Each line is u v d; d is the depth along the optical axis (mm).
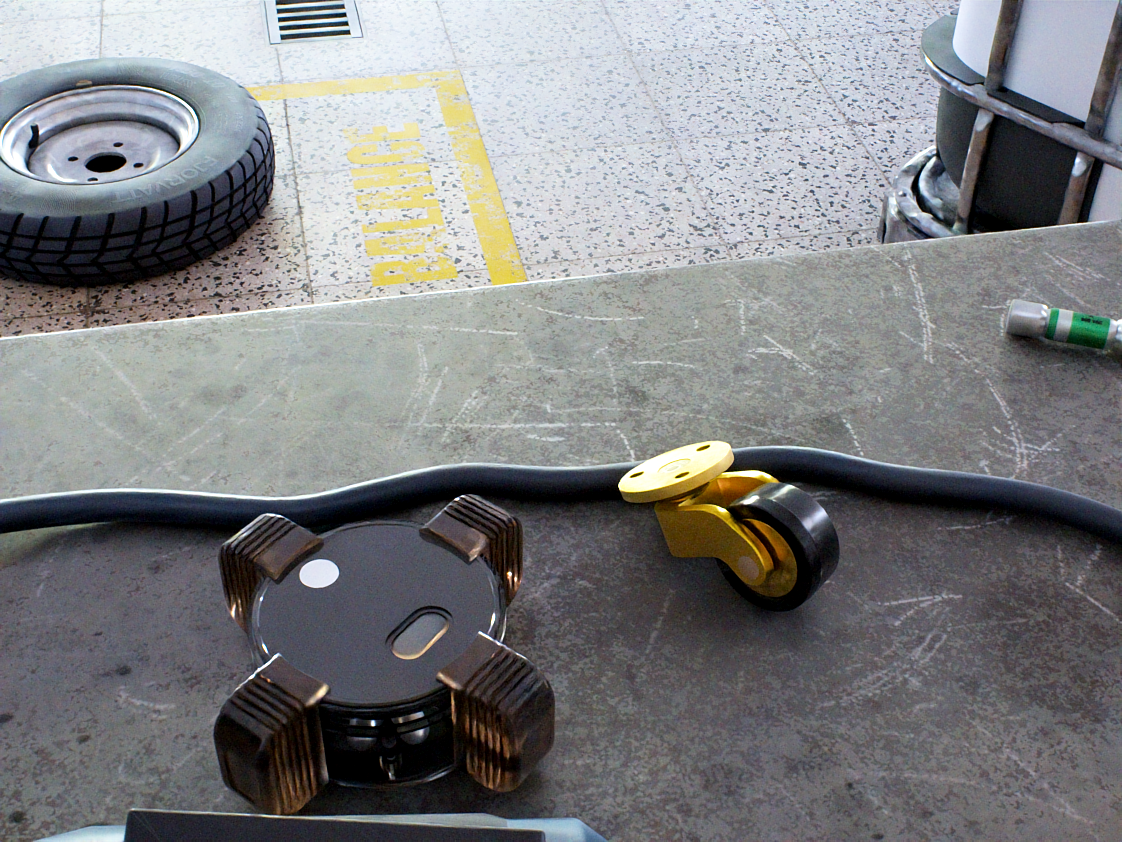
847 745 433
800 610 472
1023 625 469
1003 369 566
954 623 469
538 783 421
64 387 546
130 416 535
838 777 425
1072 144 1801
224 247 2157
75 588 473
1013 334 582
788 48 2655
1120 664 458
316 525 491
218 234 2106
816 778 424
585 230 2209
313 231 2192
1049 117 1816
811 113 2483
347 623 414
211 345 567
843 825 413
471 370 559
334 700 394
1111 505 511
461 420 537
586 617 468
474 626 414
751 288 601
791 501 455
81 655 452
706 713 441
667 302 593
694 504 478
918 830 412
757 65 2605
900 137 2430
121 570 479
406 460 521
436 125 2428
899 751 432
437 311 586
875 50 2656
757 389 554
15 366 555
